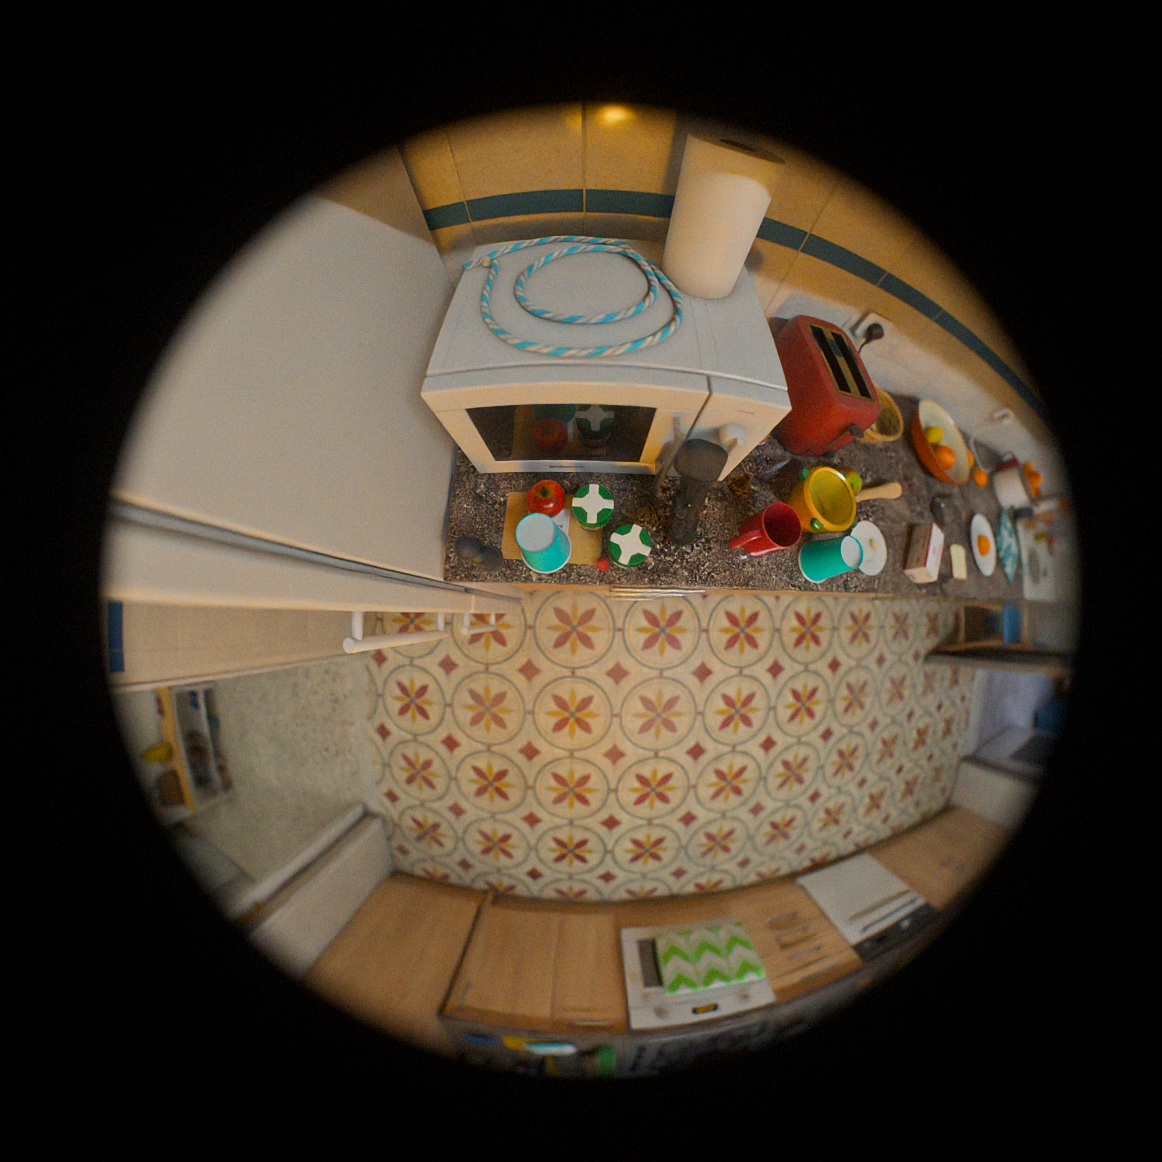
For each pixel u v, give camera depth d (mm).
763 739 1445
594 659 1469
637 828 1409
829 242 286
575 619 1481
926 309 316
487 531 584
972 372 395
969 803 1176
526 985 735
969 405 513
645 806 1418
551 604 1485
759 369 328
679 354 328
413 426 449
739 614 1488
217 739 1387
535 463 541
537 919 1163
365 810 1392
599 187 277
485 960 845
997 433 544
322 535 284
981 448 627
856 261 300
